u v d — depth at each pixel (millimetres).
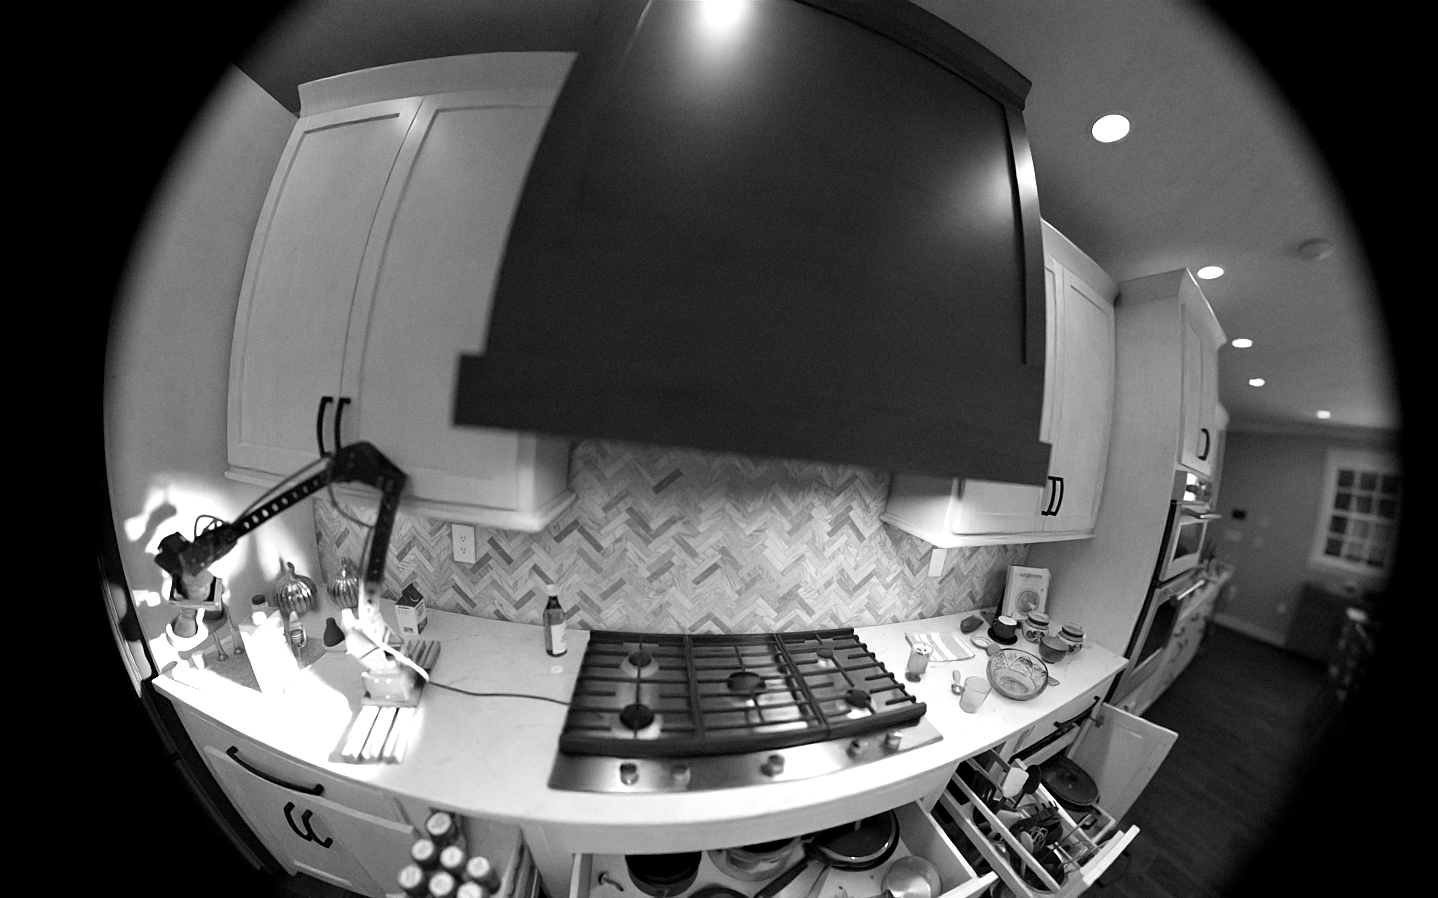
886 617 1263
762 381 482
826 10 420
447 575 876
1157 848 510
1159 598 843
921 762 594
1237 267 659
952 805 638
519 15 434
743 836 504
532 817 379
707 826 455
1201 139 359
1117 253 1016
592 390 413
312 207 406
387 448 553
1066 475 1029
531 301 397
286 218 384
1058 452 988
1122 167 612
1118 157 587
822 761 606
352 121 384
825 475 1125
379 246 481
